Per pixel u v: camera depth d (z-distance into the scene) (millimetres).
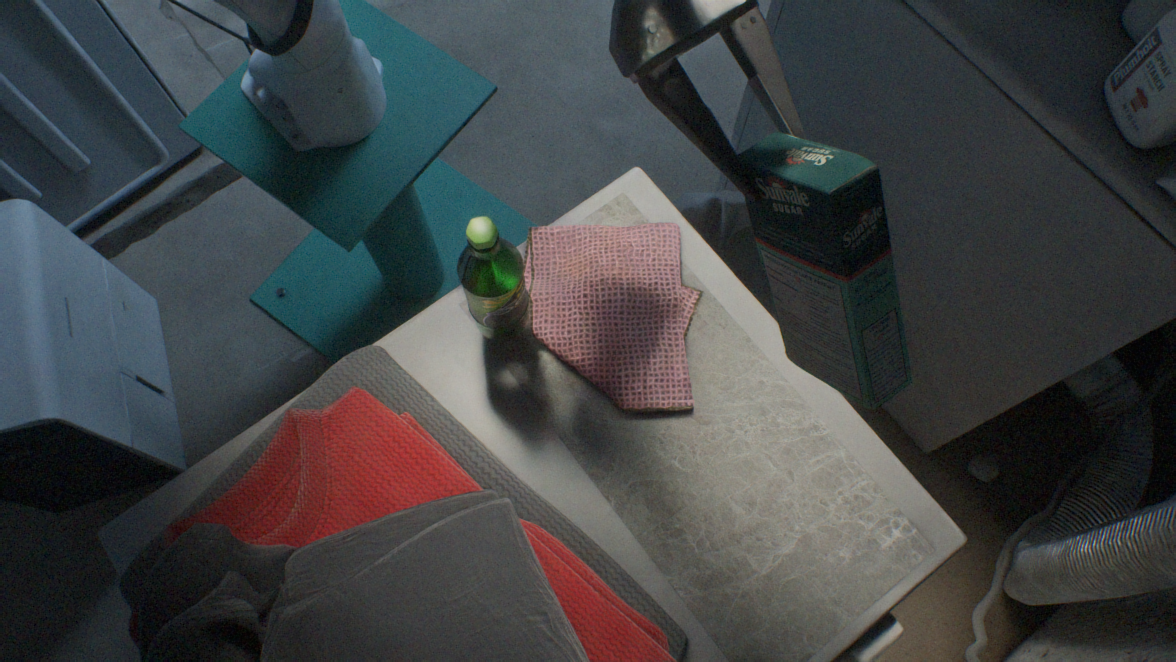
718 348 958
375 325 1856
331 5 1089
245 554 749
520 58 2105
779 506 899
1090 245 1052
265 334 1863
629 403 923
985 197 1155
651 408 923
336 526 801
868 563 879
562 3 2161
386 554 731
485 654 670
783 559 880
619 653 739
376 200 1242
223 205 1969
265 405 1809
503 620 691
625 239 980
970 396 1477
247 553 750
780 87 559
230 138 1278
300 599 710
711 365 951
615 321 941
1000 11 1023
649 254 968
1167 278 986
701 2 541
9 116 1527
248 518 825
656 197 1023
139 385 1626
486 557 728
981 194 1158
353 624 690
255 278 1908
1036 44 1006
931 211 1267
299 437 848
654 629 764
